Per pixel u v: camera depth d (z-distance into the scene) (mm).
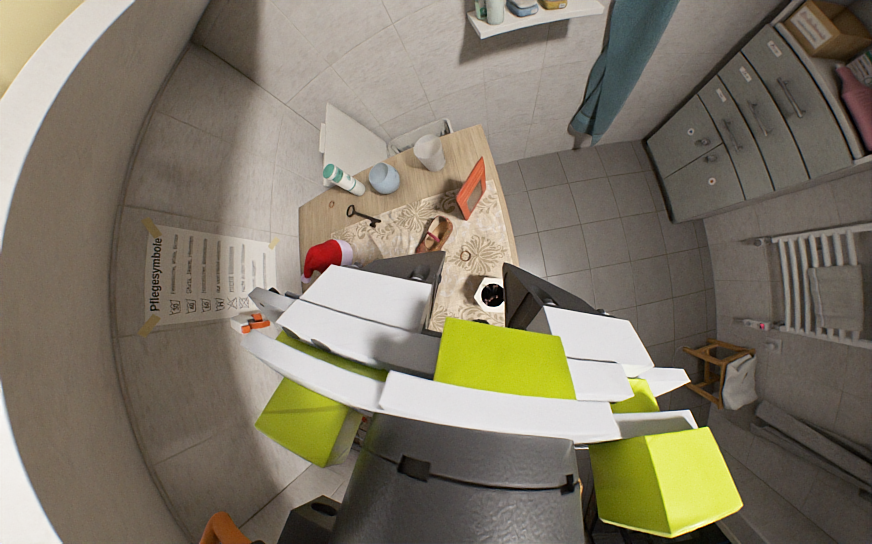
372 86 522
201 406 219
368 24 313
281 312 63
